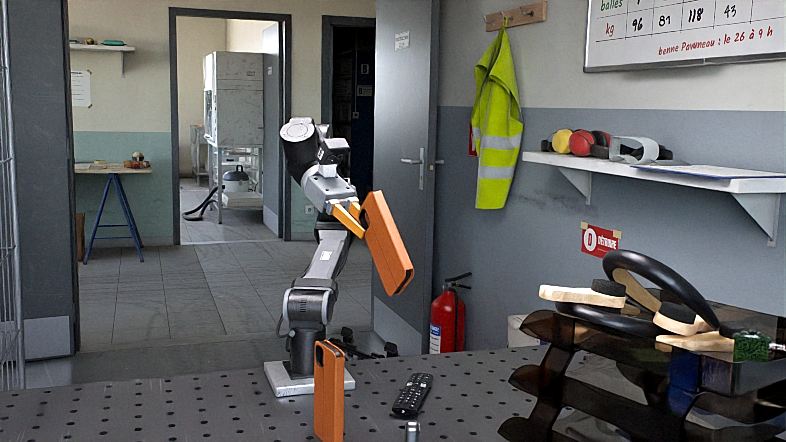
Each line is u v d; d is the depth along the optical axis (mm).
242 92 8115
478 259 3478
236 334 4329
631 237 2390
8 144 2605
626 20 2367
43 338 3827
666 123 2221
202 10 6781
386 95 4090
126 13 6605
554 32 2803
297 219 7317
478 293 3487
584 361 1572
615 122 2456
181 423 1228
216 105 8052
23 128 3663
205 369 3762
